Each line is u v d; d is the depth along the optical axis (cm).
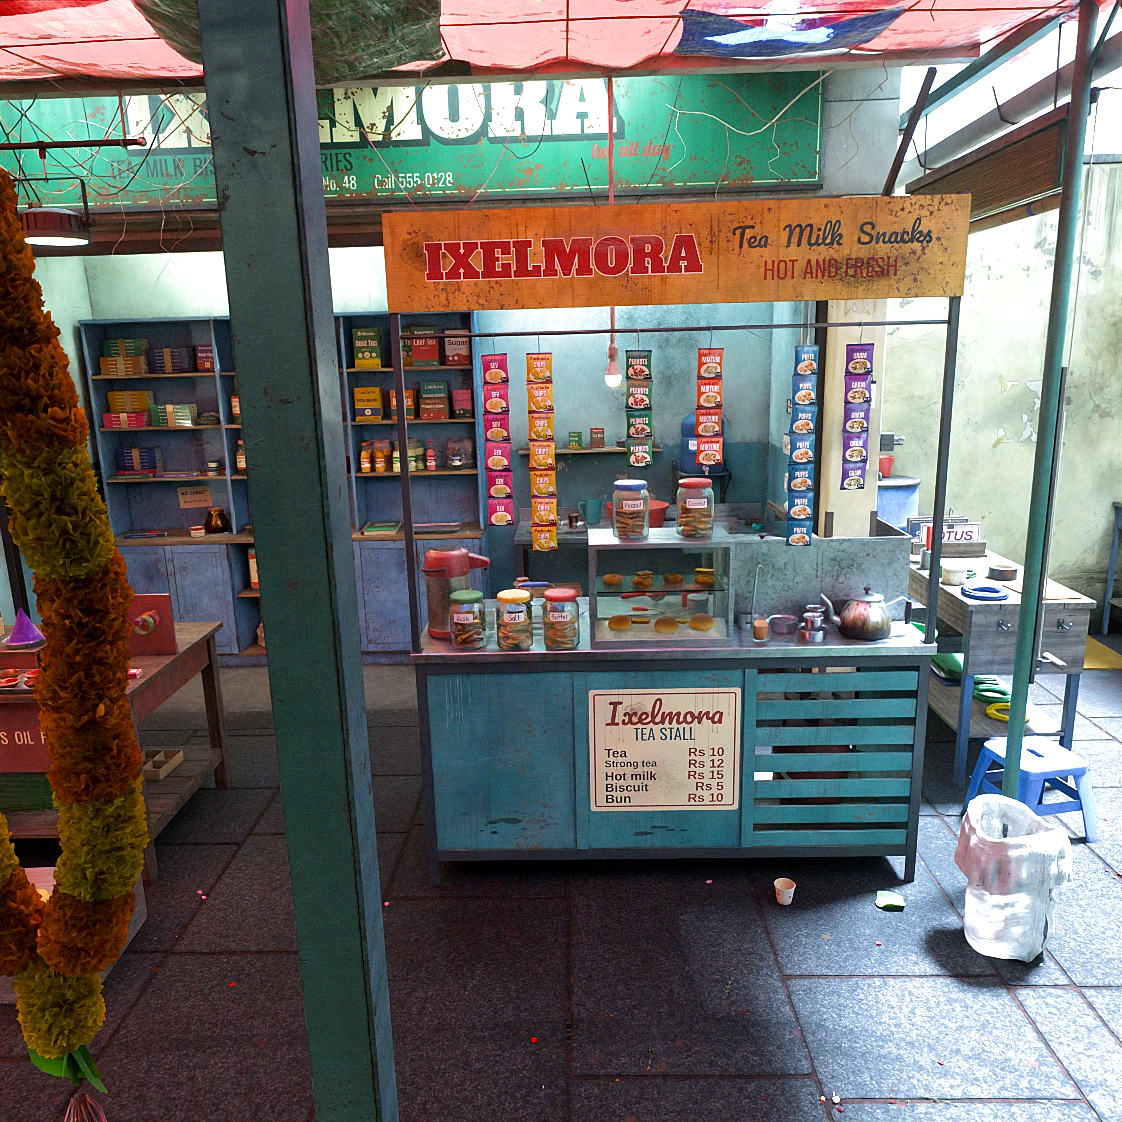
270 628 45.8
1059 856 253.9
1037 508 275.3
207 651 371.0
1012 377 524.3
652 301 262.2
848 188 381.9
